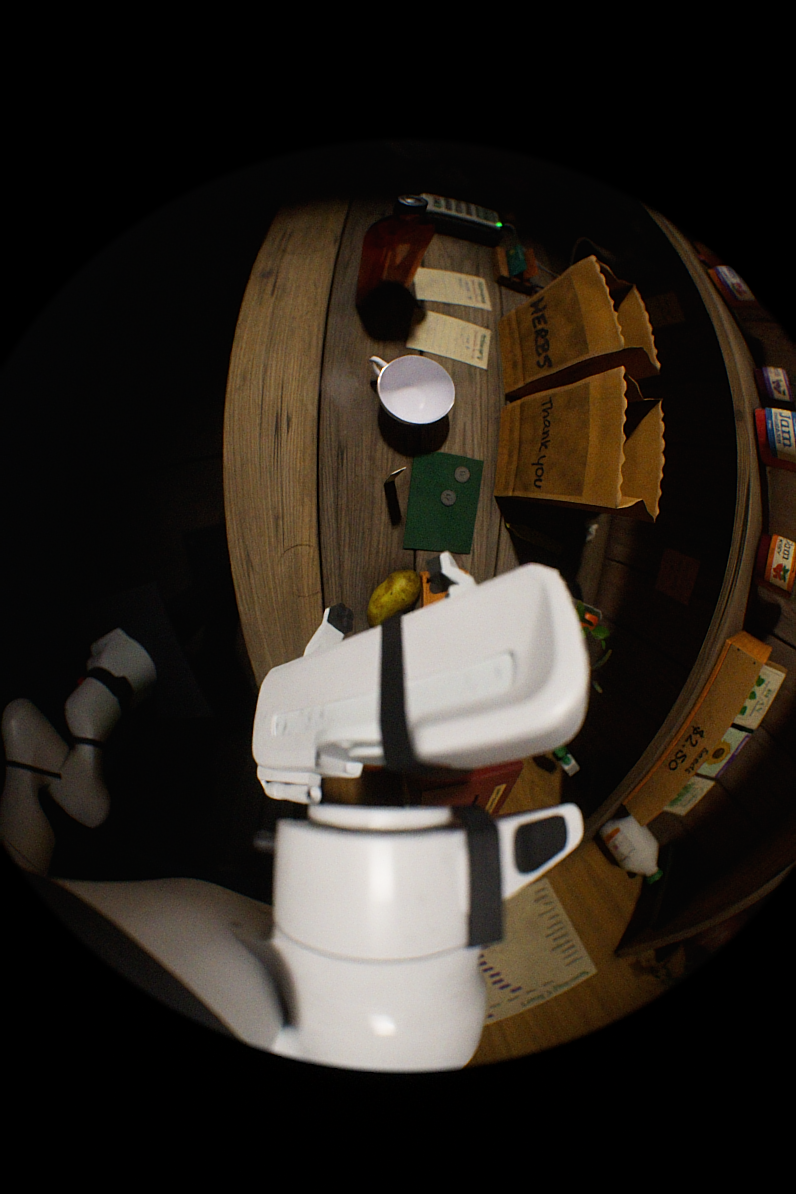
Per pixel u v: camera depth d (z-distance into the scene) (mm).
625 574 455
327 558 396
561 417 246
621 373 149
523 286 242
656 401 168
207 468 951
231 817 921
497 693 92
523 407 305
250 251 446
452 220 142
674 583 341
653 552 382
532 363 266
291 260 180
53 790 104
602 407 188
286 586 398
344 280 223
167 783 963
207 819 862
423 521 400
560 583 101
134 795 798
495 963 163
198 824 818
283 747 131
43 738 127
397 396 320
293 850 64
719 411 166
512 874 65
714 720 167
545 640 90
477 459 383
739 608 160
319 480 354
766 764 110
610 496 203
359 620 444
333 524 380
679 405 239
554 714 70
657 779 226
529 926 221
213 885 69
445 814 88
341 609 201
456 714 90
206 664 1286
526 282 232
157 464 865
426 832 75
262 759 135
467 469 381
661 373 241
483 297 264
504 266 214
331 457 344
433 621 128
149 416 753
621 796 258
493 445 378
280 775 139
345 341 276
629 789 250
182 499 968
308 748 122
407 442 356
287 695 156
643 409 189
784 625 128
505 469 371
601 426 197
